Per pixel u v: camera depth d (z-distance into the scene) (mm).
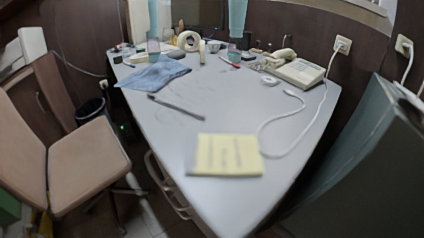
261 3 580
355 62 377
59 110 633
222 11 582
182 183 178
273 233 481
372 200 160
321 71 426
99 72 1013
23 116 415
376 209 149
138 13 758
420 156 65
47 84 515
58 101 646
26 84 378
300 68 442
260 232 577
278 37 616
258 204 156
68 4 516
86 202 694
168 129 255
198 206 155
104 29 847
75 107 986
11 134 212
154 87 358
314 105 330
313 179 499
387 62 255
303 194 471
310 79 388
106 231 583
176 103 318
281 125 268
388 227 108
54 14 477
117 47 711
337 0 310
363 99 356
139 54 603
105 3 722
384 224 121
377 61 292
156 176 293
